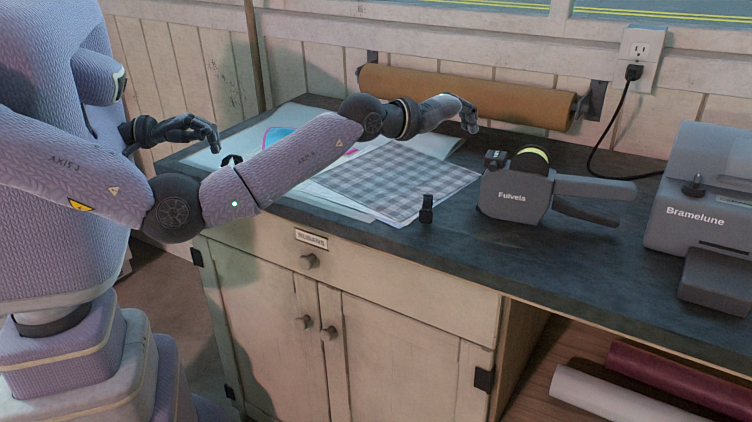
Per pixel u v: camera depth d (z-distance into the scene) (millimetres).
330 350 1160
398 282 945
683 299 720
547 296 749
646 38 983
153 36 1804
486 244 847
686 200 764
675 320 690
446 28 1273
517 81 1198
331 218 928
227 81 1710
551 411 1063
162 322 2026
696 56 1003
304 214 952
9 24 637
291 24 1457
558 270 785
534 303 768
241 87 1687
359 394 1189
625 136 1128
